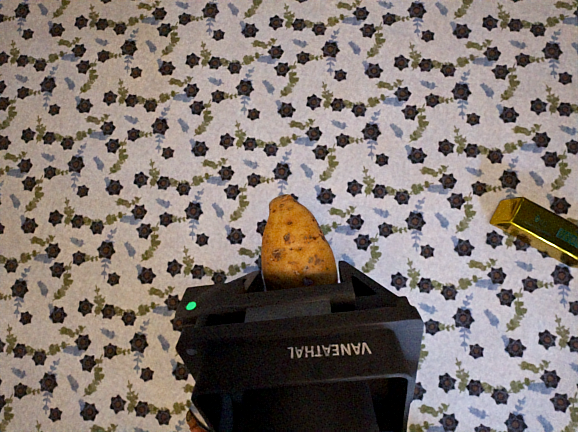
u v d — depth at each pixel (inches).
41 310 13.33
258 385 3.82
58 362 13.04
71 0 14.92
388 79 13.45
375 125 13.27
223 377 3.99
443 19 13.59
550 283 12.12
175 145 13.76
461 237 12.53
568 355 11.80
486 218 12.54
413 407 11.95
